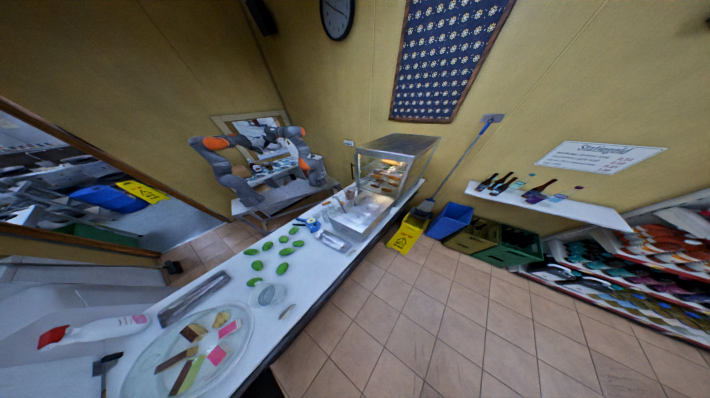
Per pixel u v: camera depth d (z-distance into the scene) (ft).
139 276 4.491
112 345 1.838
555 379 2.992
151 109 3.817
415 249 5.597
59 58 2.772
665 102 1.996
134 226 7.223
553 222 3.943
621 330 3.552
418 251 5.522
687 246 2.400
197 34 3.731
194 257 5.654
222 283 2.409
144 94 3.628
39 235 3.593
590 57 2.036
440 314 3.933
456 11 2.302
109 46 3.041
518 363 3.183
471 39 2.424
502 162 3.529
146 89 3.614
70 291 2.688
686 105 1.939
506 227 4.678
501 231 4.501
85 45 2.874
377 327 3.759
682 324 3.034
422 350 3.395
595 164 2.749
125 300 3.015
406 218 6.736
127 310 2.951
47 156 8.716
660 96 1.984
